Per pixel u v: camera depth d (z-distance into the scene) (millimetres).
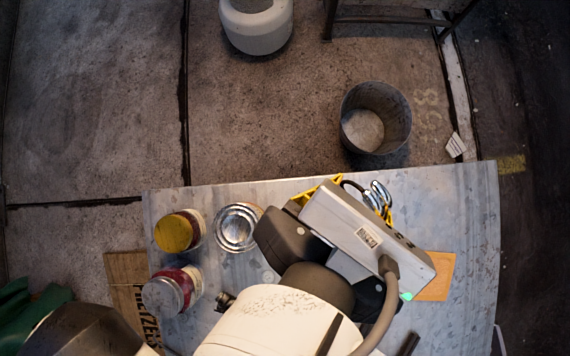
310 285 183
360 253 176
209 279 571
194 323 566
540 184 1313
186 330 565
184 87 1406
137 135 1397
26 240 1383
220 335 143
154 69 1418
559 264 1274
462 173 569
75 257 1367
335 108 1376
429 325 549
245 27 1093
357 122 1356
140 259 1321
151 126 1398
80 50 1449
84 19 1465
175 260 575
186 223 485
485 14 1390
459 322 546
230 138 1381
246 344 131
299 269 198
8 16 1448
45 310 1013
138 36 1436
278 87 1390
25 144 1424
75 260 1366
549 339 1243
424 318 551
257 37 1147
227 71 1403
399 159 1351
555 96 1343
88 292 1352
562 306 1254
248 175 1367
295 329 139
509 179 1324
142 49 1429
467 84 1371
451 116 1357
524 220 1305
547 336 1245
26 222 1391
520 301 1271
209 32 1422
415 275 170
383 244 171
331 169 1358
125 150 1394
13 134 1433
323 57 1394
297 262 208
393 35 1393
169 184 1376
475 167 569
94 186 1388
